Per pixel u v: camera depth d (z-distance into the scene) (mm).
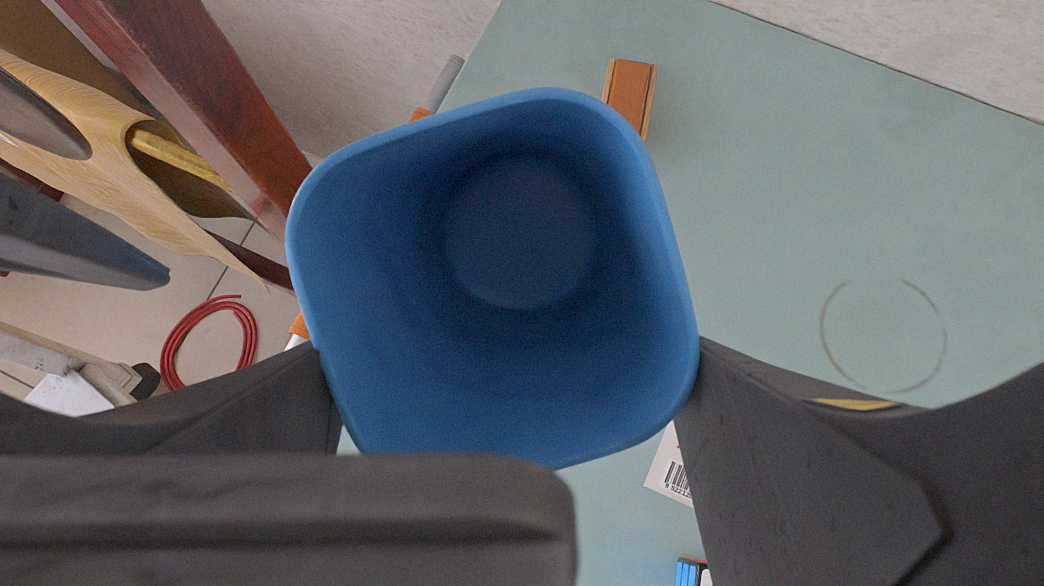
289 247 130
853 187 455
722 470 122
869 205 452
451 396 170
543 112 138
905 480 69
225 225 1290
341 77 872
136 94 1317
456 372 181
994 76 449
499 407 165
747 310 436
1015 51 426
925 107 468
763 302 437
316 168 127
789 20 482
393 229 181
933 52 453
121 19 353
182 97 416
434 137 137
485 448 148
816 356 427
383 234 174
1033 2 394
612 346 173
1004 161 457
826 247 445
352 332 146
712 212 453
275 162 529
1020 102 458
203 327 1241
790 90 474
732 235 449
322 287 138
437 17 664
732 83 476
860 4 445
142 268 123
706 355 128
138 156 842
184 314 1248
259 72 972
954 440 63
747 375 111
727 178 459
